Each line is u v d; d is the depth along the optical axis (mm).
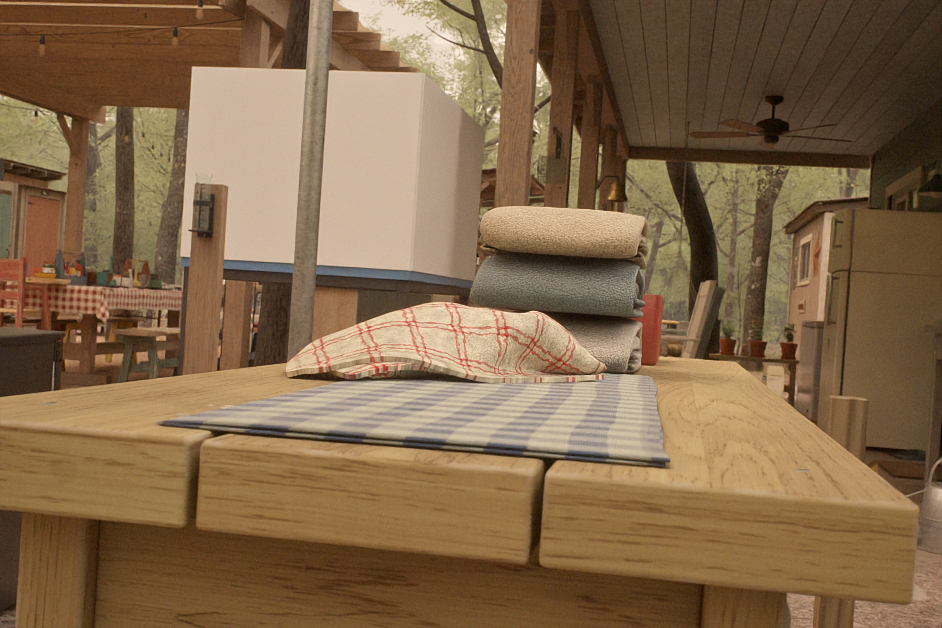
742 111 9442
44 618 516
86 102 12327
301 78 4007
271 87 4028
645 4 6371
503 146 4473
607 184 9873
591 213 1121
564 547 435
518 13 4463
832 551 417
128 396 607
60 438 472
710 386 1042
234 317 7299
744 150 11602
